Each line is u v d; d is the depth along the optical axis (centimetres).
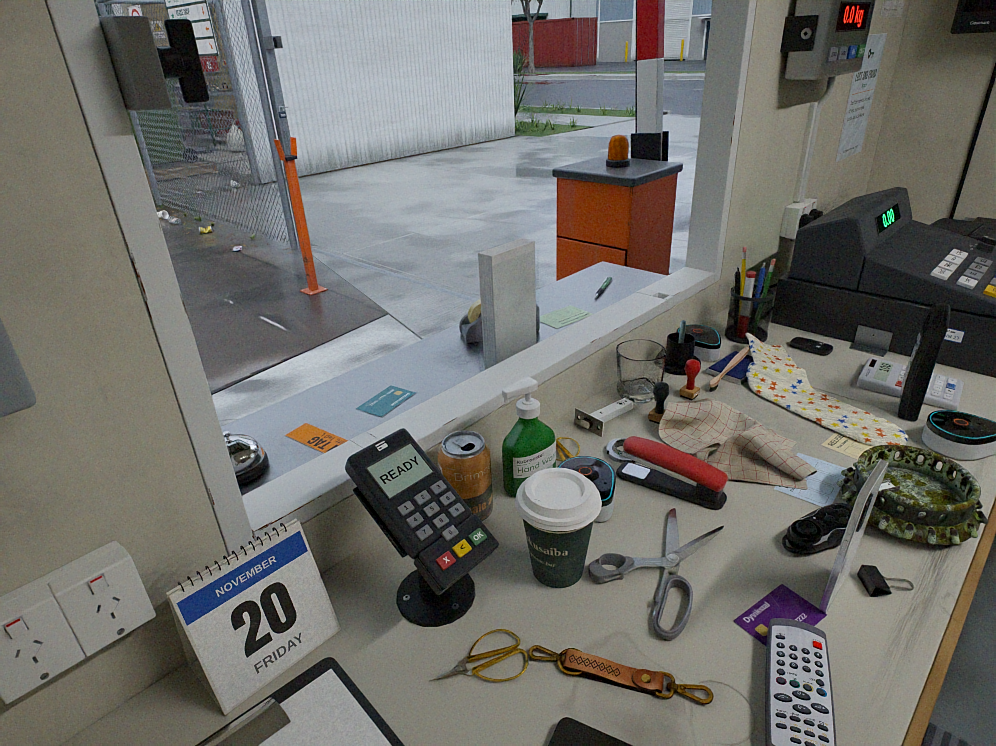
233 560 58.8
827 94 139.0
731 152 119.9
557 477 70.1
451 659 63.2
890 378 106.0
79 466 51.3
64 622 50.6
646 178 194.4
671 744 54.7
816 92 141.8
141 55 43.8
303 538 63.6
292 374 322.6
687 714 57.0
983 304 106.2
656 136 215.3
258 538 66.4
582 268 216.6
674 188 211.2
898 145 184.7
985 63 164.9
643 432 97.9
